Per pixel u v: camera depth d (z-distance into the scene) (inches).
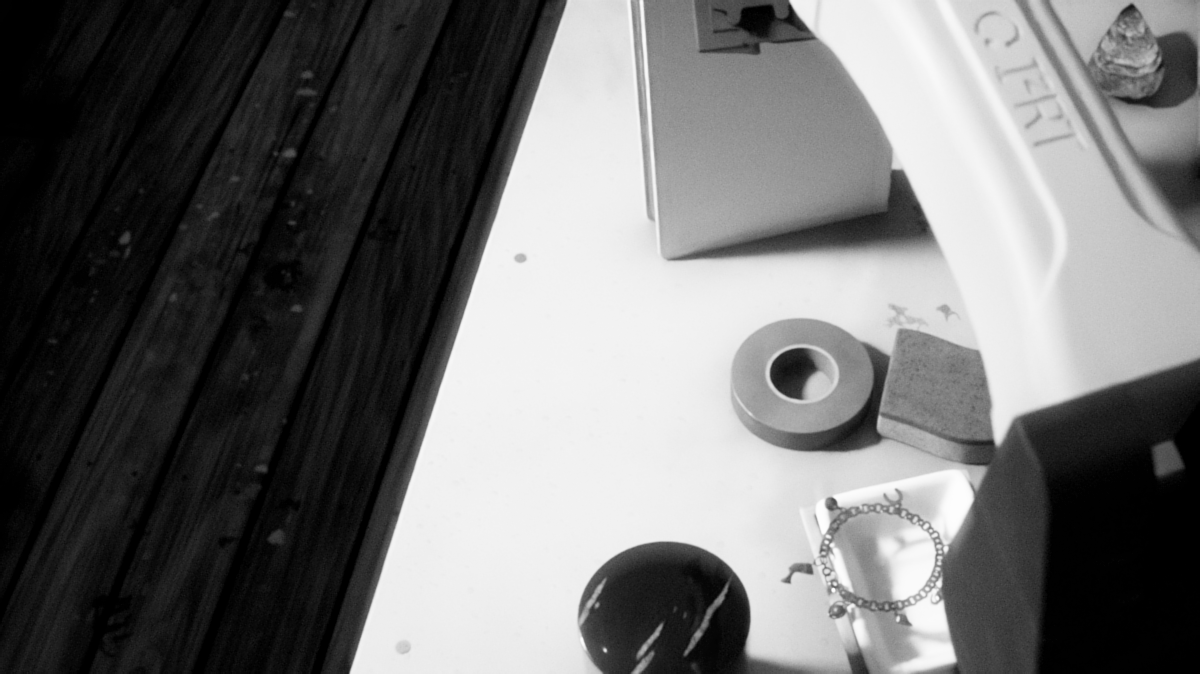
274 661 70.90
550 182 41.80
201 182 90.53
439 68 94.94
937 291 38.55
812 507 33.41
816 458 35.82
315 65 96.08
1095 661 14.96
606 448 36.43
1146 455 13.58
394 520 75.24
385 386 80.27
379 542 74.52
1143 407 14.83
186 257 86.93
